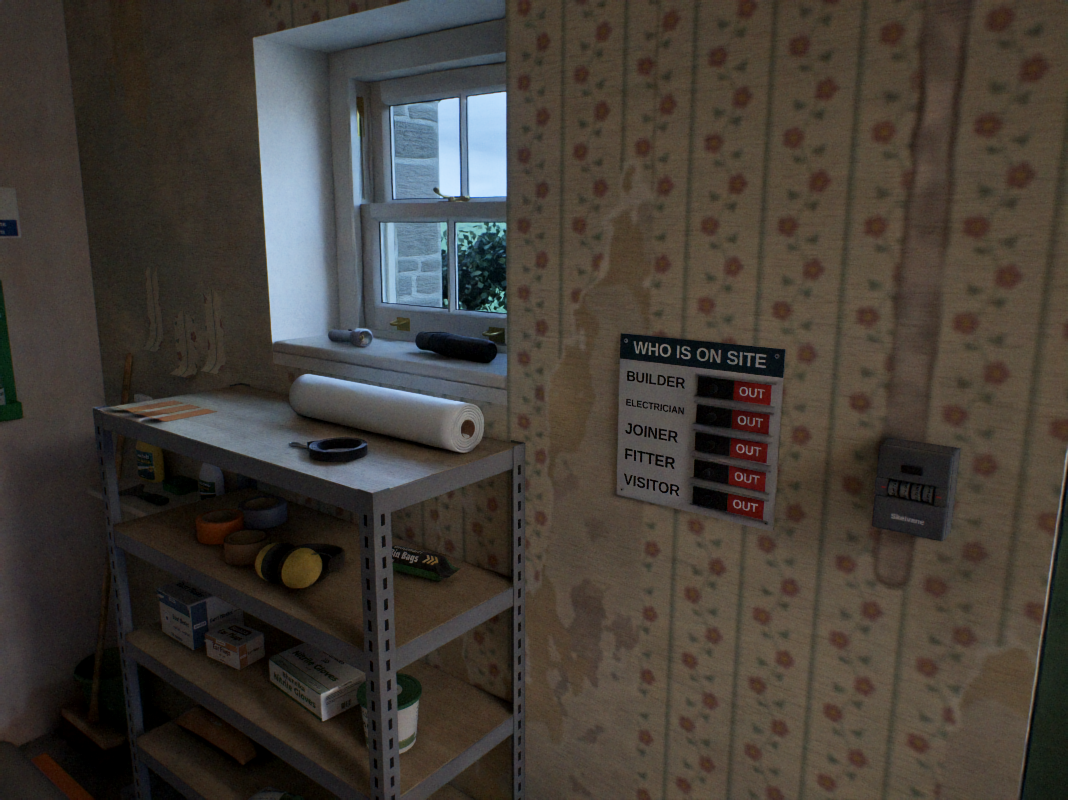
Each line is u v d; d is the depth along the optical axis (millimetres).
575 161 1456
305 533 1953
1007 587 1128
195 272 2304
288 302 2150
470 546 1784
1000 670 1151
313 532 1959
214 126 2132
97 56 2452
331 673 1768
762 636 1376
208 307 2288
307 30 1897
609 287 1454
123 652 2051
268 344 2138
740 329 1312
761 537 1348
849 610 1274
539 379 1588
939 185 1101
